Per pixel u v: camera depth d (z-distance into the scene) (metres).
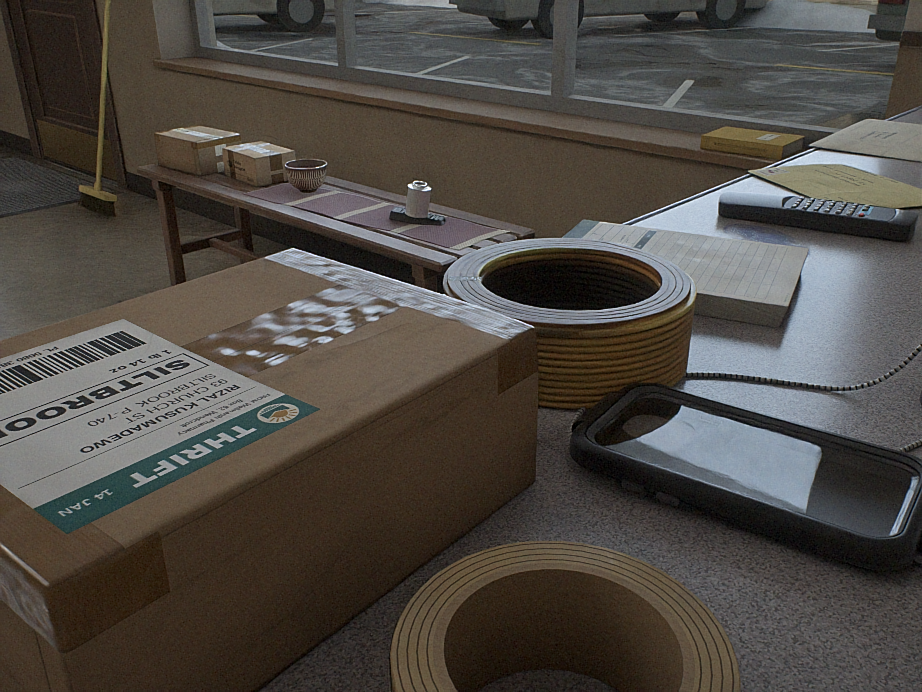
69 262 3.619
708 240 0.751
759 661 0.340
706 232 0.831
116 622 0.266
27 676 0.286
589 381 0.511
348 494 0.334
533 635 0.328
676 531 0.413
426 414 0.359
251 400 0.346
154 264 3.597
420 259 2.314
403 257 2.359
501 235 2.480
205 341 0.398
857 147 1.137
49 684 0.273
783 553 0.399
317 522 0.325
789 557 0.396
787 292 0.642
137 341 0.397
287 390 0.354
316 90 3.311
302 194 2.879
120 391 0.354
